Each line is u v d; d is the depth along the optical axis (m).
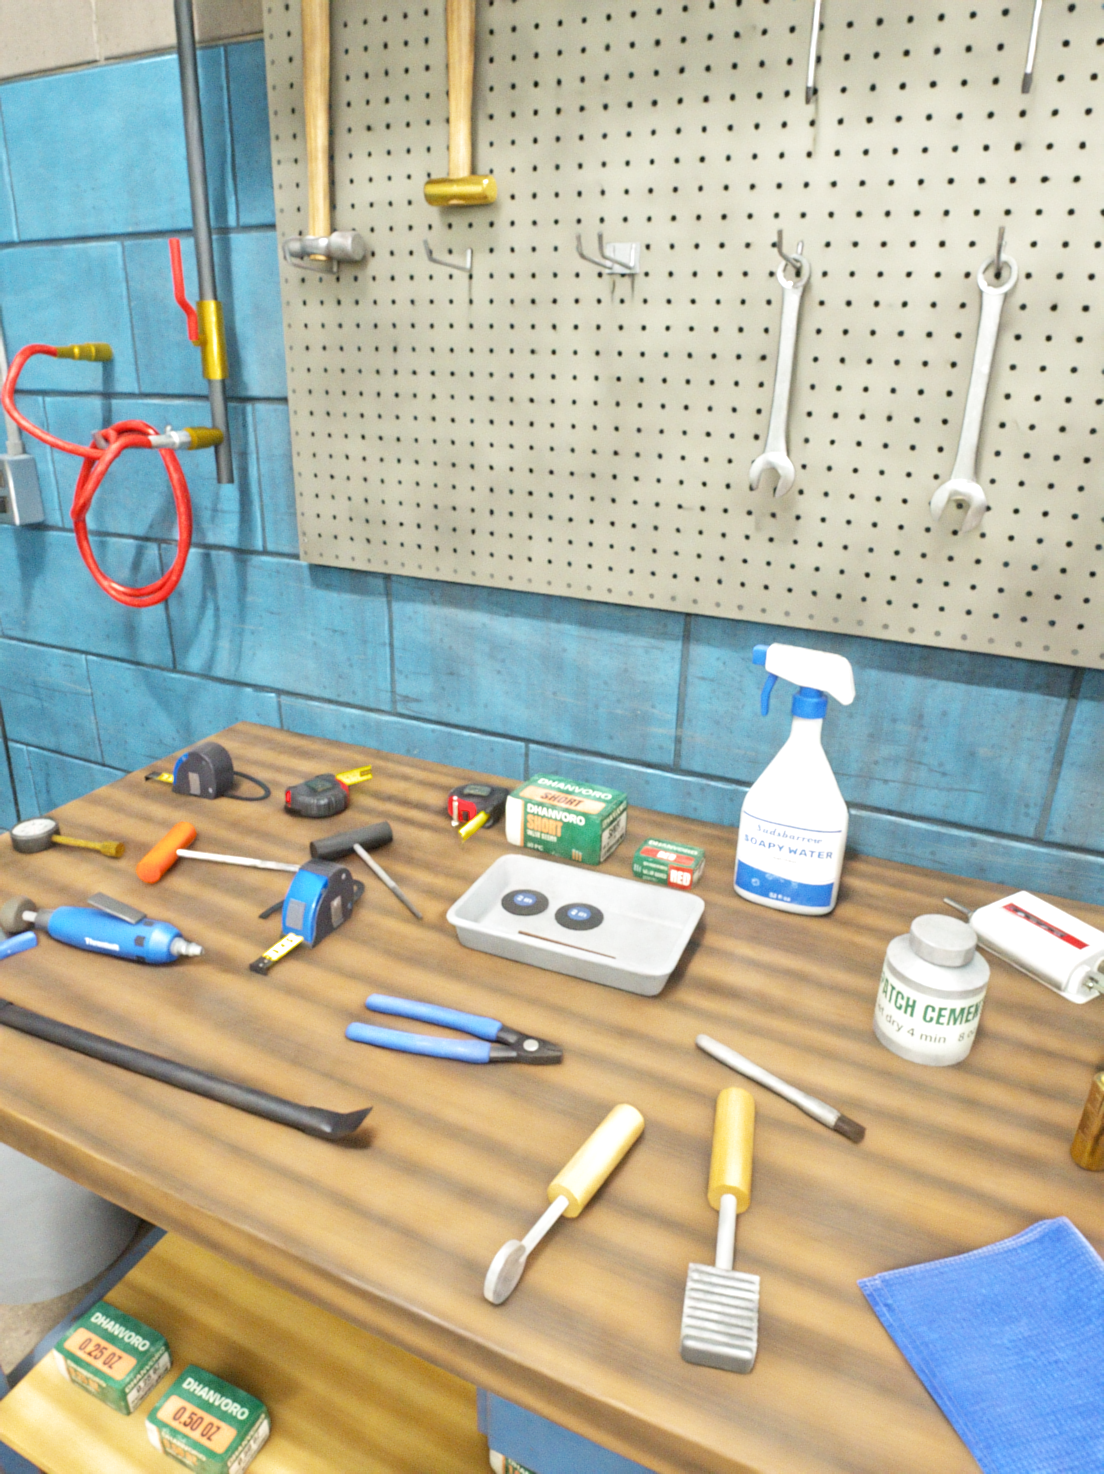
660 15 0.855
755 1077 0.732
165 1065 0.717
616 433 1.012
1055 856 0.989
